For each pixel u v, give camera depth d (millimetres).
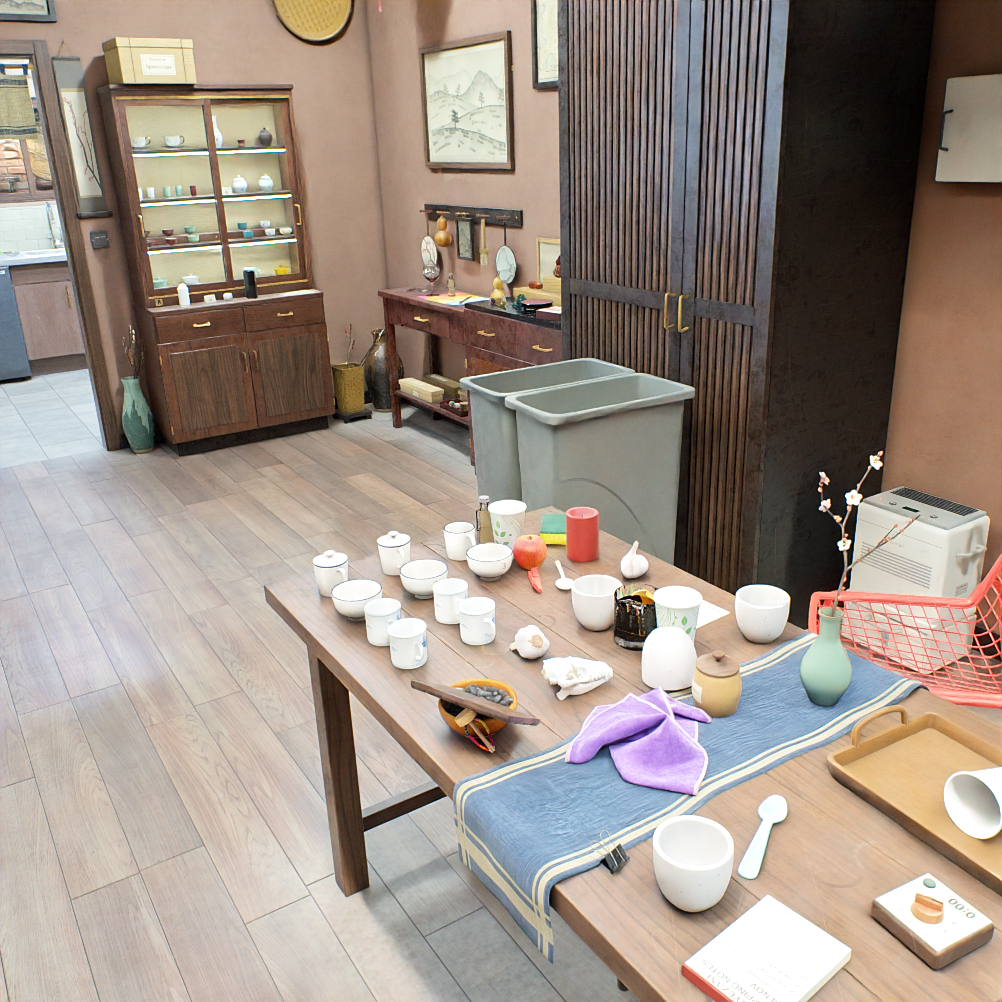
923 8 2647
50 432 5784
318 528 4173
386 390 5851
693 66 2692
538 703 1487
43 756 2656
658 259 2991
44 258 6946
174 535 4156
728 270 2759
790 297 2683
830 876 1122
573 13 3080
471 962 1937
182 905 2112
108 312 5168
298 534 4117
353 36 5465
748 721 1421
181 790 2493
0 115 4657
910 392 3016
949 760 1308
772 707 1453
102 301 5136
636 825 1214
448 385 5312
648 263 3043
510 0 4308
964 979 980
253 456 5187
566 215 3334
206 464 5083
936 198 2801
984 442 2842
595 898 1102
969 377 2837
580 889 1116
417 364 5898
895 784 1265
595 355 3383
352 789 2037
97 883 2185
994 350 2754
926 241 2858
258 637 3260
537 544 1922
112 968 1956
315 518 4287
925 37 2684
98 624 3392
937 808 1218
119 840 2319
